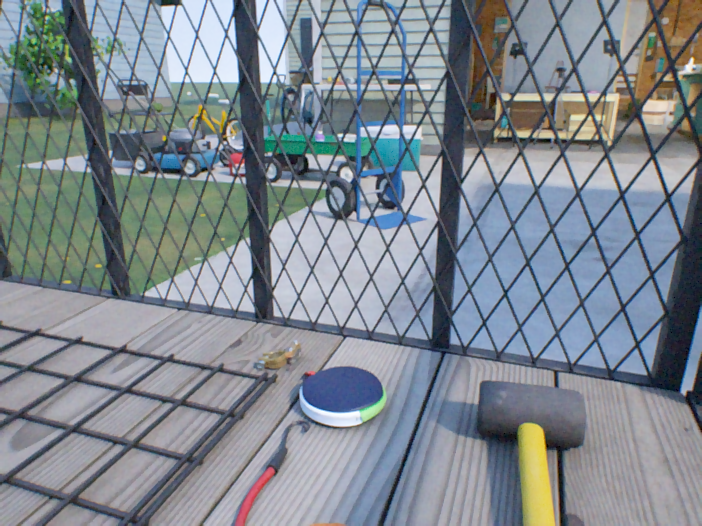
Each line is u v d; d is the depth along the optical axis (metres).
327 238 0.720
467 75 0.598
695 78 7.246
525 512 0.415
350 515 0.443
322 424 0.559
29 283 0.951
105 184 0.821
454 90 0.607
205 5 0.672
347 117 5.902
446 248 0.672
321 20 5.654
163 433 0.546
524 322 0.664
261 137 0.720
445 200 0.652
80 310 0.838
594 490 0.471
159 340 0.740
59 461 0.507
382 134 4.656
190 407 0.589
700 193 0.554
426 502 0.457
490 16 12.171
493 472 0.491
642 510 0.450
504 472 0.492
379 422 0.562
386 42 0.612
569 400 0.506
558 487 0.510
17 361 0.687
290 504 0.454
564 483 0.479
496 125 0.601
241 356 0.697
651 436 0.542
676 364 0.618
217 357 0.703
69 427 0.539
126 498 0.462
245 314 0.822
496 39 12.085
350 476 0.486
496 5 12.060
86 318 0.809
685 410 0.585
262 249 0.761
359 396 0.565
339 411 0.546
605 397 0.608
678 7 10.978
